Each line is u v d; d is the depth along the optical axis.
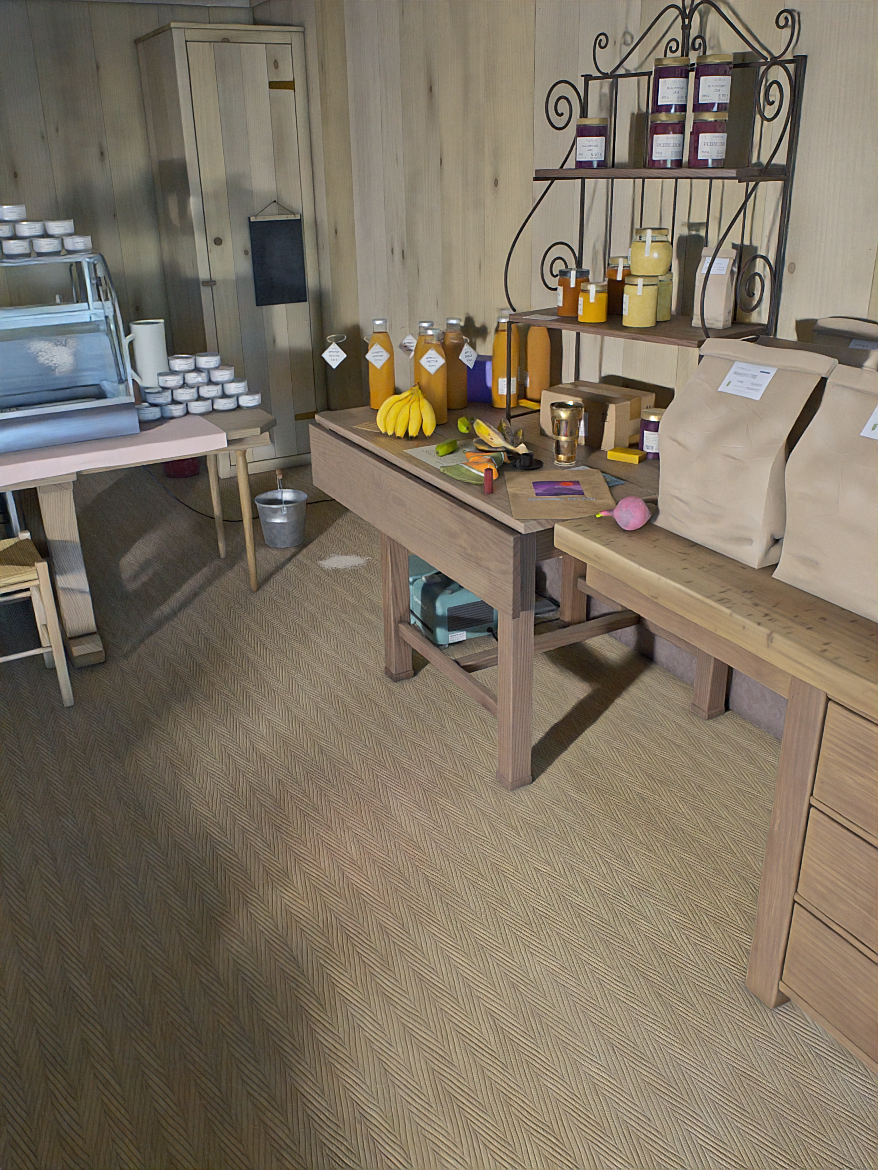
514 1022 1.860
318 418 3.142
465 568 2.413
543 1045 1.810
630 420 2.692
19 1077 1.764
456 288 3.809
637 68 2.702
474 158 3.507
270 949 2.046
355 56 4.132
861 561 1.653
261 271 4.804
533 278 3.347
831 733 1.594
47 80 4.673
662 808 2.460
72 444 3.030
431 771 2.630
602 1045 1.807
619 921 2.100
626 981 1.946
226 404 3.362
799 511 1.758
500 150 3.355
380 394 3.154
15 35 4.547
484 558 2.317
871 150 2.132
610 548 2.007
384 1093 1.723
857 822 1.582
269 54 4.485
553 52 3.000
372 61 4.011
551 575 3.590
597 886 2.203
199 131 4.456
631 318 2.451
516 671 2.405
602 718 2.858
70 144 4.815
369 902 2.171
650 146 2.339
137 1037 1.843
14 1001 1.927
